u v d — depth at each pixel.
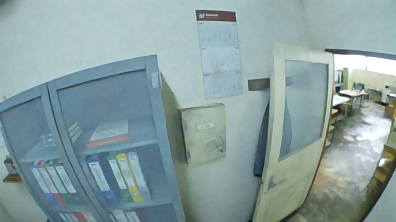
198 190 1.295
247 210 1.603
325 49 1.018
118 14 0.775
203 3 0.885
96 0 0.697
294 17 1.075
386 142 1.128
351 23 0.645
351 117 3.954
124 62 0.511
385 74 4.163
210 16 0.922
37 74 0.703
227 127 1.186
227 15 0.945
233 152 1.269
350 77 6.553
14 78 0.625
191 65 0.992
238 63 1.065
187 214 1.360
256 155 1.255
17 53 0.584
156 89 0.569
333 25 0.834
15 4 0.427
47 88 0.442
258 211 1.151
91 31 0.758
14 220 0.822
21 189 0.822
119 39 0.829
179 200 0.743
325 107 1.095
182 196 1.272
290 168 1.105
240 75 1.094
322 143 1.216
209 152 1.125
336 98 3.660
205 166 1.236
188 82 1.018
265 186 1.055
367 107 4.545
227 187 1.376
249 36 1.029
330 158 2.412
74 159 0.548
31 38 0.604
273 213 1.275
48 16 0.607
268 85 1.162
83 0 0.666
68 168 0.548
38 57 0.672
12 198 0.789
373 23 0.442
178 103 1.040
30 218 0.913
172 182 0.699
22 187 0.824
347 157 2.221
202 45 0.970
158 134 0.618
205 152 1.116
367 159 1.864
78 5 0.667
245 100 1.163
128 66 0.519
